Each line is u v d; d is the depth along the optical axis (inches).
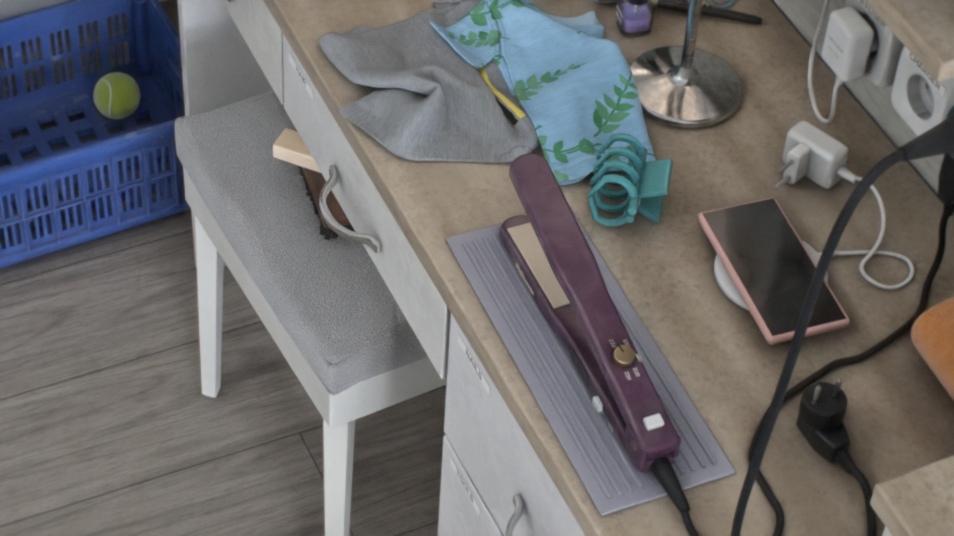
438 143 73.19
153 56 117.66
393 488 100.32
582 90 74.18
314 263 85.32
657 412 62.97
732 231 69.84
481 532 73.13
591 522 62.22
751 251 69.23
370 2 78.58
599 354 63.90
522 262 68.45
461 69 74.97
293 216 87.14
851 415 65.48
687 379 66.24
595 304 64.69
